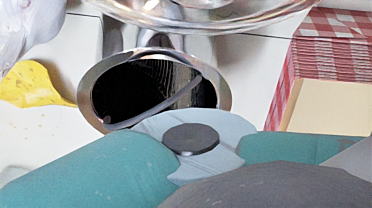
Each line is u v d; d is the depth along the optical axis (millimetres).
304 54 442
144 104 497
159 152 94
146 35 439
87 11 500
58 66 539
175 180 92
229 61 533
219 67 538
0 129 592
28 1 438
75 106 563
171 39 439
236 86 553
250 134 99
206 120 103
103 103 476
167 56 426
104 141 97
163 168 93
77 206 86
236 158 95
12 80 547
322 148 94
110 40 449
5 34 452
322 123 535
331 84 505
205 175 92
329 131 542
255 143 96
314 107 523
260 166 51
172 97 427
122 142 95
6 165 627
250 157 94
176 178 92
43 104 559
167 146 97
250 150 95
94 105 463
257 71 541
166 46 435
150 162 93
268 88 554
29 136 598
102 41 457
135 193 90
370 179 51
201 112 105
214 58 460
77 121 584
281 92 462
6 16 440
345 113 527
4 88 552
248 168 52
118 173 91
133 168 92
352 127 538
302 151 94
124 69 507
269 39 517
